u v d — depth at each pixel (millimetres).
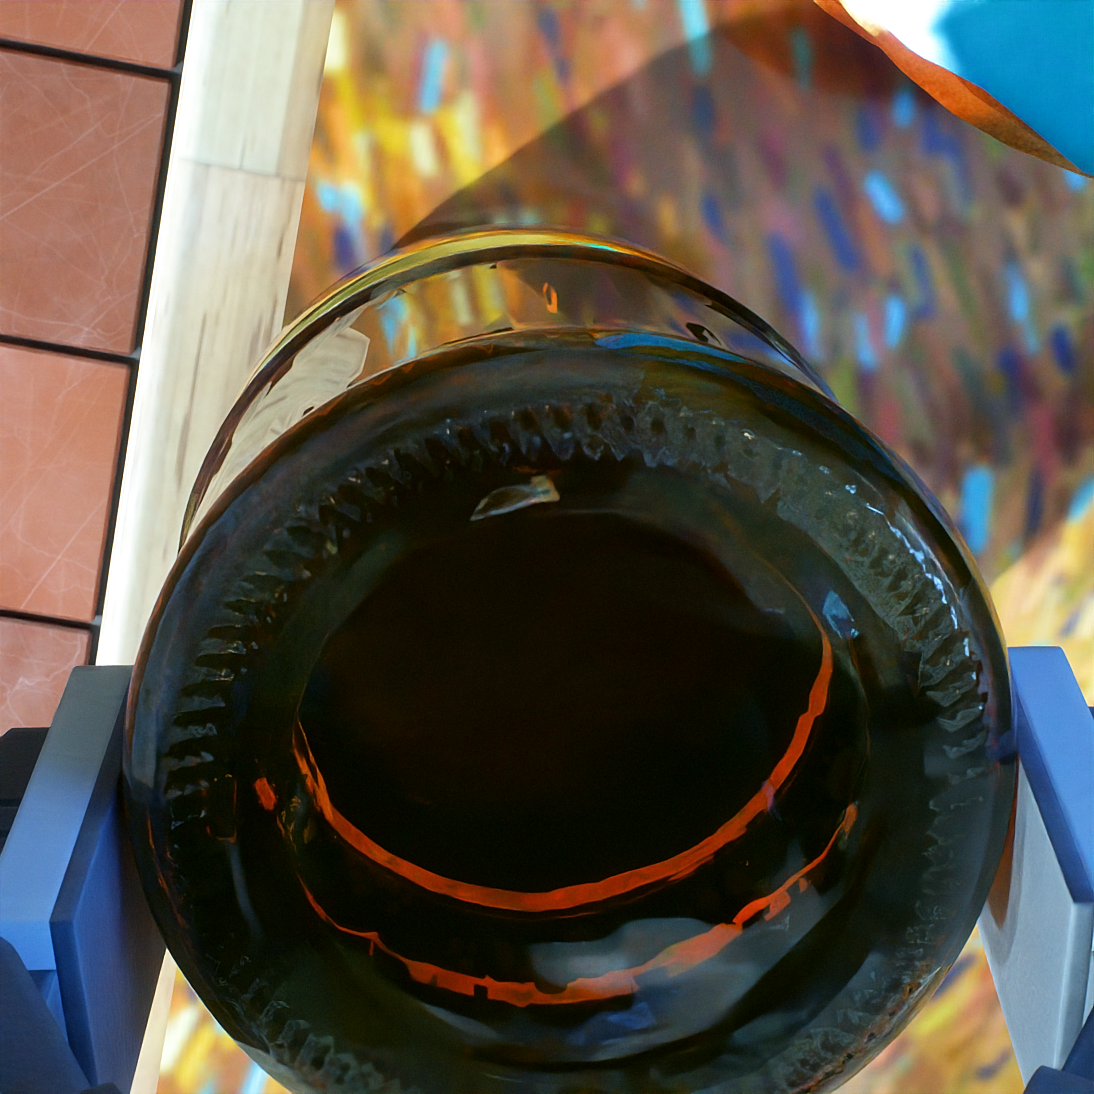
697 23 209
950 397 222
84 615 1167
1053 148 162
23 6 1076
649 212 214
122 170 1103
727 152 213
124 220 1110
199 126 211
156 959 170
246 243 215
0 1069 127
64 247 1112
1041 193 216
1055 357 221
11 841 150
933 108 213
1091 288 219
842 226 216
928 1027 242
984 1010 242
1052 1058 147
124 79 1090
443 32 208
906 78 212
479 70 209
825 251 217
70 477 1146
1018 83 145
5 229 1107
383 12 207
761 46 210
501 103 210
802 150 214
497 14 208
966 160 215
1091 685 232
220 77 210
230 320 217
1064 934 143
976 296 219
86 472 1145
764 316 218
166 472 221
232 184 213
